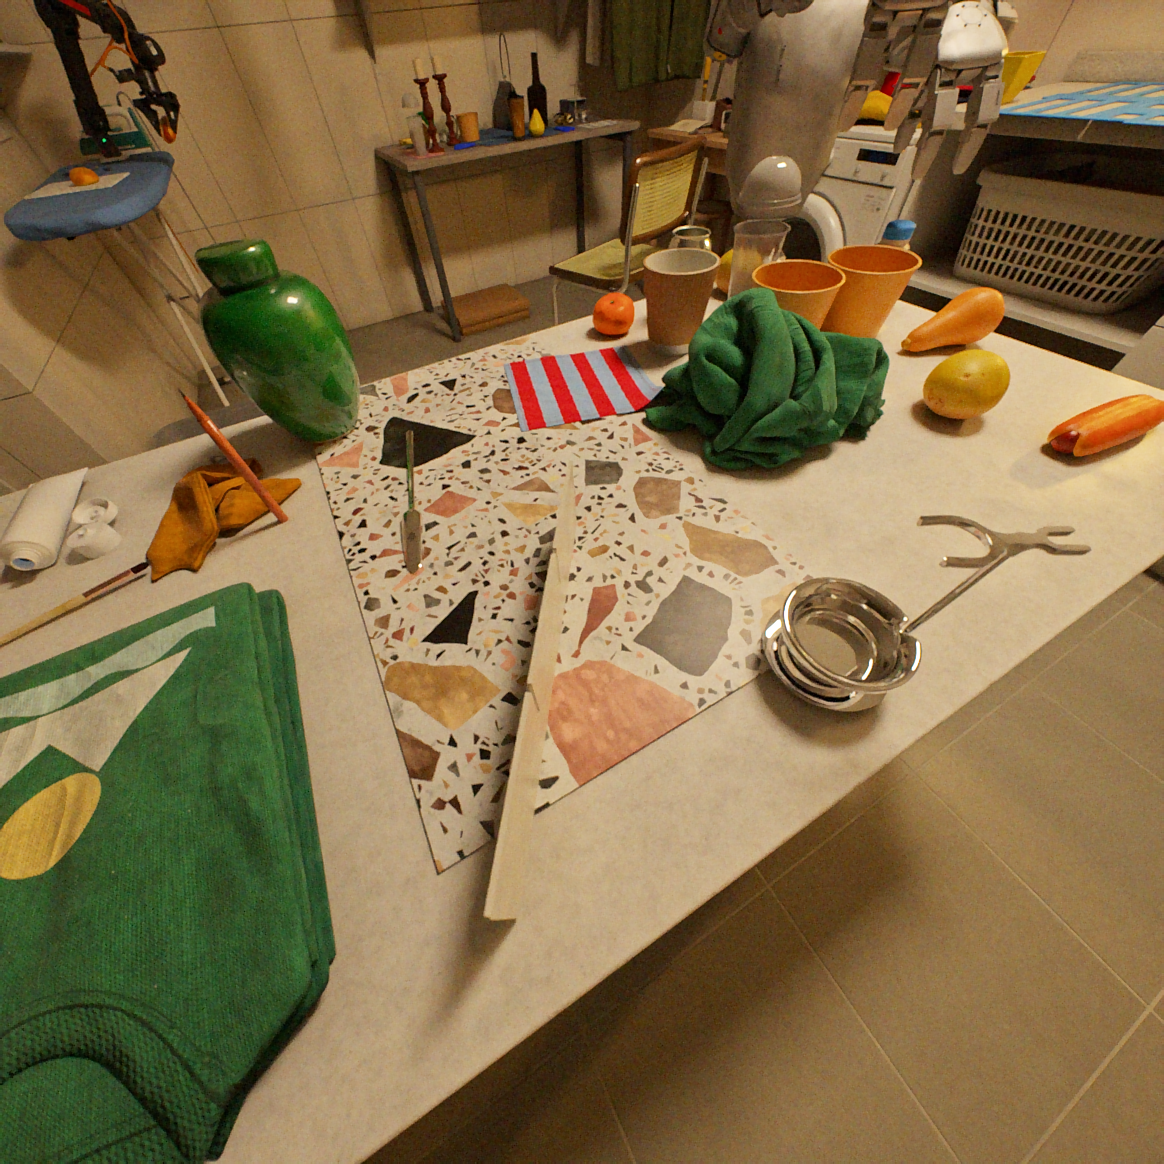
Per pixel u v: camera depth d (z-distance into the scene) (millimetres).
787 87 754
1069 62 1357
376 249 2588
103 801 277
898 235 628
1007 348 606
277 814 262
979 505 429
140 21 1750
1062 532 226
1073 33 1330
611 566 409
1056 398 528
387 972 243
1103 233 1209
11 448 1232
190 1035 210
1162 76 1225
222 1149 206
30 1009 218
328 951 245
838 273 577
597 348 687
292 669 361
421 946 249
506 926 252
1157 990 771
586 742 311
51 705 329
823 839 942
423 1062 221
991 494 437
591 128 2215
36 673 342
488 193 2665
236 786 274
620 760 302
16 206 1245
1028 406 522
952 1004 777
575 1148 706
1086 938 819
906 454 483
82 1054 211
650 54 2199
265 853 250
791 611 318
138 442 1581
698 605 376
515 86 2403
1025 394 537
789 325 464
